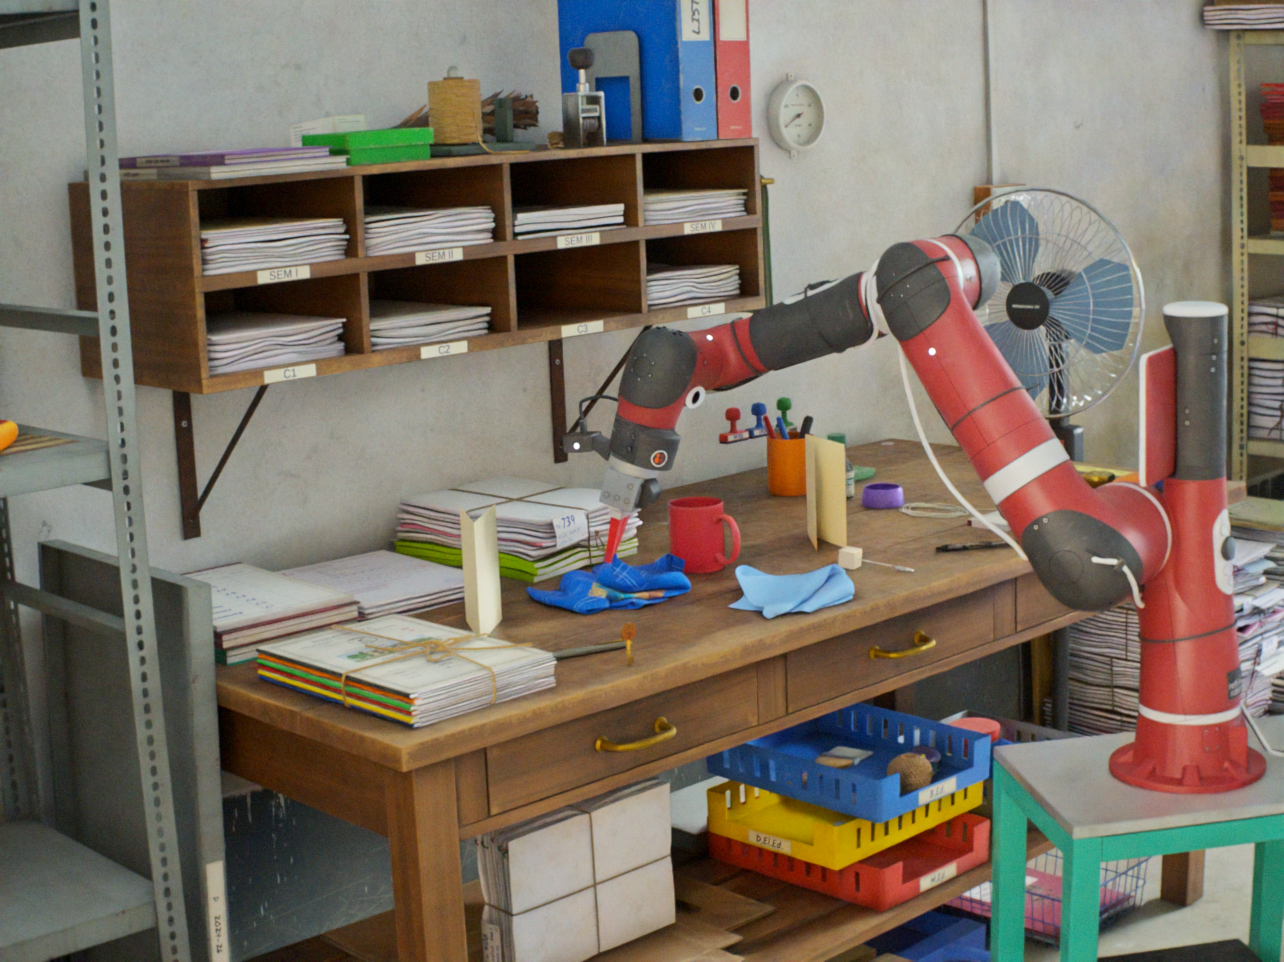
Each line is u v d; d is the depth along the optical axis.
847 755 3.312
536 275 3.252
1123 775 2.580
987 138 4.149
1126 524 2.436
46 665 2.789
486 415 3.330
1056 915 3.474
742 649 2.590
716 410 3.691
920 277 2.483
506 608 2.818
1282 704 4.546
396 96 3.138
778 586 2.820
